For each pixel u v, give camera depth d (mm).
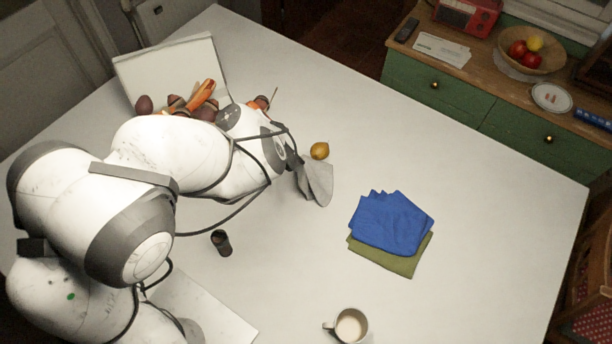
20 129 1880
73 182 396
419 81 1657
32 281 400
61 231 380
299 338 972
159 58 1224
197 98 1272
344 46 2886
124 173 422
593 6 1442
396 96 1432
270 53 1538
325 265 1077
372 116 1376
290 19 2654
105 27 1902
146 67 1221
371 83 1464
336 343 968
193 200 1174
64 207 382
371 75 2727
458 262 1092
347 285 1049
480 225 1157
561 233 1150
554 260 1102
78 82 2037
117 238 371
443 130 1351
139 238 381
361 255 1084
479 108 1574
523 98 1431
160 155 441
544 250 1118
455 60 1525
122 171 422
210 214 1151
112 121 1330
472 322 1004
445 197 1206
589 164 1455
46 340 1735
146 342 595
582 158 1454
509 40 1557
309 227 1138
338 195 1199
